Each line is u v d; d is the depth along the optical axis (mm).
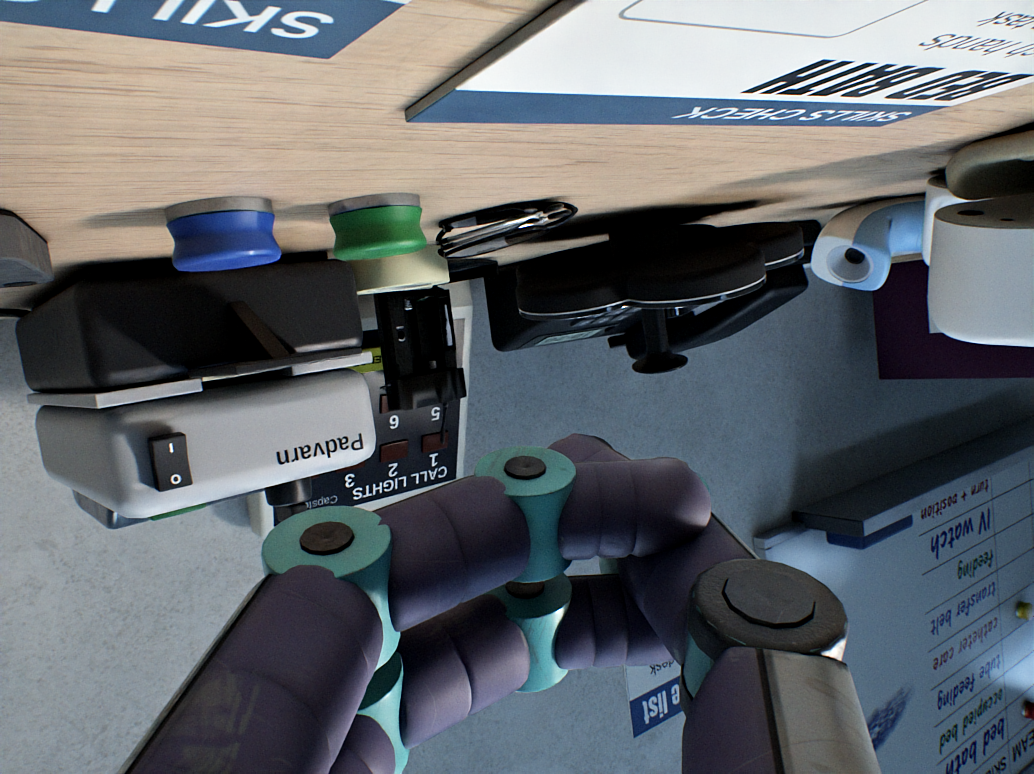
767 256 386
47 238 239
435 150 188
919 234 487
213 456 332
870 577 1118
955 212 315
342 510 94
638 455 879
